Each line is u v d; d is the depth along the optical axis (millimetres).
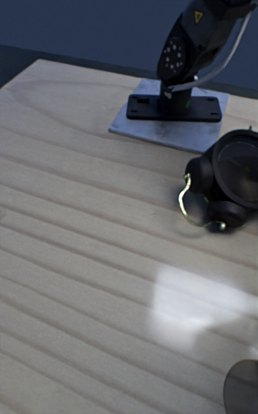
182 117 430
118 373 228
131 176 373
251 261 291
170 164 387
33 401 216
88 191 356
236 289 272
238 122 449
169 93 392
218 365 231
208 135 415
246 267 287
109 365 231
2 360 234
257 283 276
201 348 239
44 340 244
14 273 285
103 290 272
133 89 519
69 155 401
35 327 251
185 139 409
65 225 322
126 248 302
